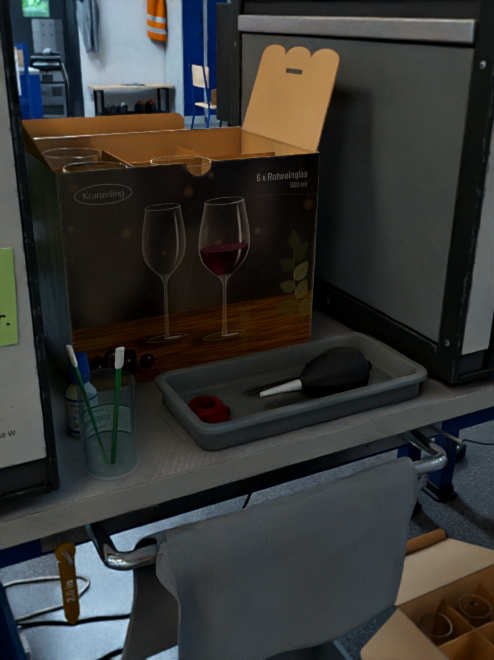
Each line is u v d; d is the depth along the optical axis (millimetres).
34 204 812
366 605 761
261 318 857
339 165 900
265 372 828
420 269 800
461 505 2011
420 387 815
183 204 761
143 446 698
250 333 857
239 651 694
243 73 1073
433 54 727
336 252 939
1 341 536
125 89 8716
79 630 1591
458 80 704
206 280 806
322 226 957
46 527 612
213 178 766
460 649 1311
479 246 729
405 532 756
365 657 1308
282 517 670
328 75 810
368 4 807
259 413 698
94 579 1734
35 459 585
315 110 826
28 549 643
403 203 806
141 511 682
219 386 802
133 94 8781
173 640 704
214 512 1971
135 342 794
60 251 731
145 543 666
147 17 8461
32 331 546
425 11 732
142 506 651
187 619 650
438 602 1398
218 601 661
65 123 1053
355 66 839
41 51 6808
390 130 804
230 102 1195
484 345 785
